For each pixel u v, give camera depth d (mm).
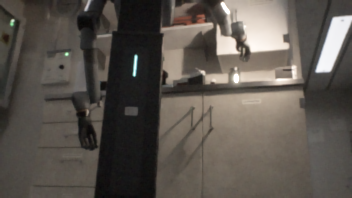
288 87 1612
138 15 1385
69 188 1742
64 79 2583
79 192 1720
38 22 2901
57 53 2686
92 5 1499
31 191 1795
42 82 2630
